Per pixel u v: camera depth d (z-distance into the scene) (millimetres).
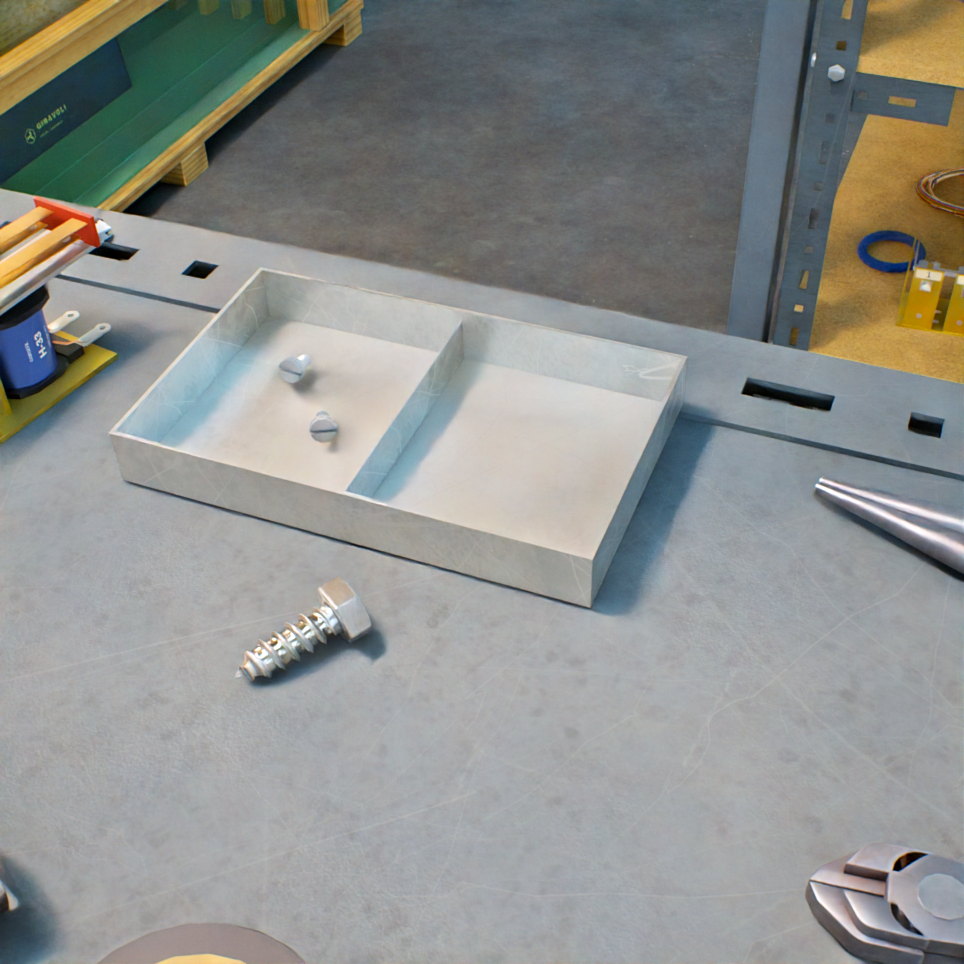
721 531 328
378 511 314
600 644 301
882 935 235
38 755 281
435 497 337
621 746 280
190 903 254
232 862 260
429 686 293
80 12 1771
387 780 274
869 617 305
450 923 249
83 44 1755
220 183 2079
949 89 1212
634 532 328
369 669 297
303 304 389
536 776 274
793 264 1393
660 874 256
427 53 2431
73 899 255
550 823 266
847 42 1218
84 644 305
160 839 265
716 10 2555
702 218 1965
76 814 270
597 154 2122
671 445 353
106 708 290
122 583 319
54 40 1702
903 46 1241
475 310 399
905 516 318
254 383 374
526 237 1935
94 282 417
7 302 357
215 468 327
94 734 285
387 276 415
